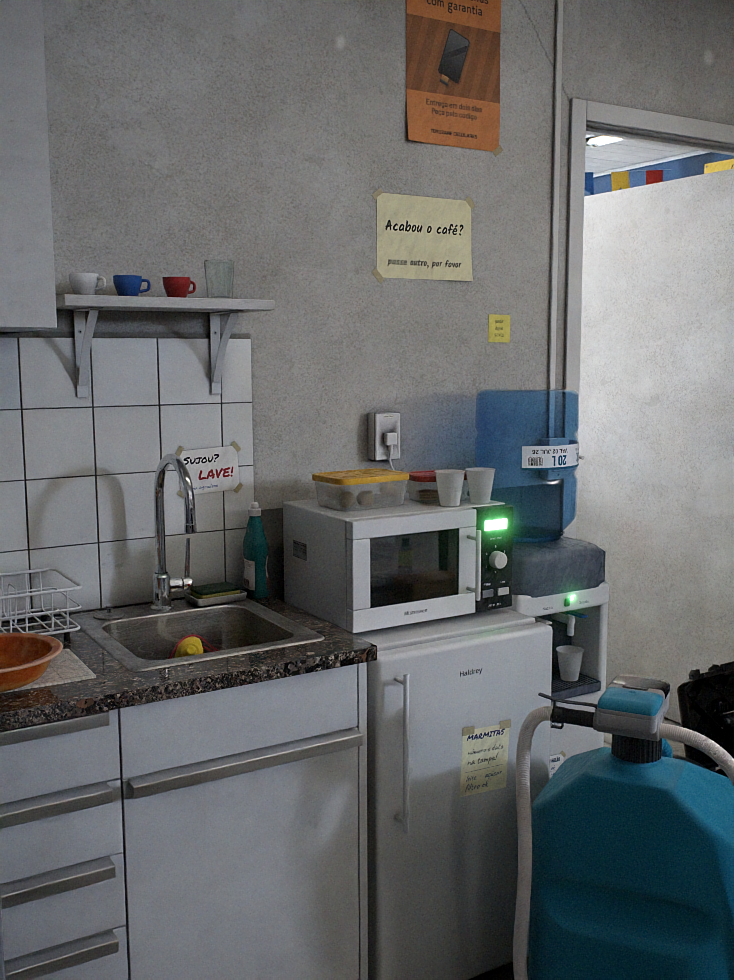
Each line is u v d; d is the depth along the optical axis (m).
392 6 2.477
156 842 1.814
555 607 2.504
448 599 2.268
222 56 2.267
